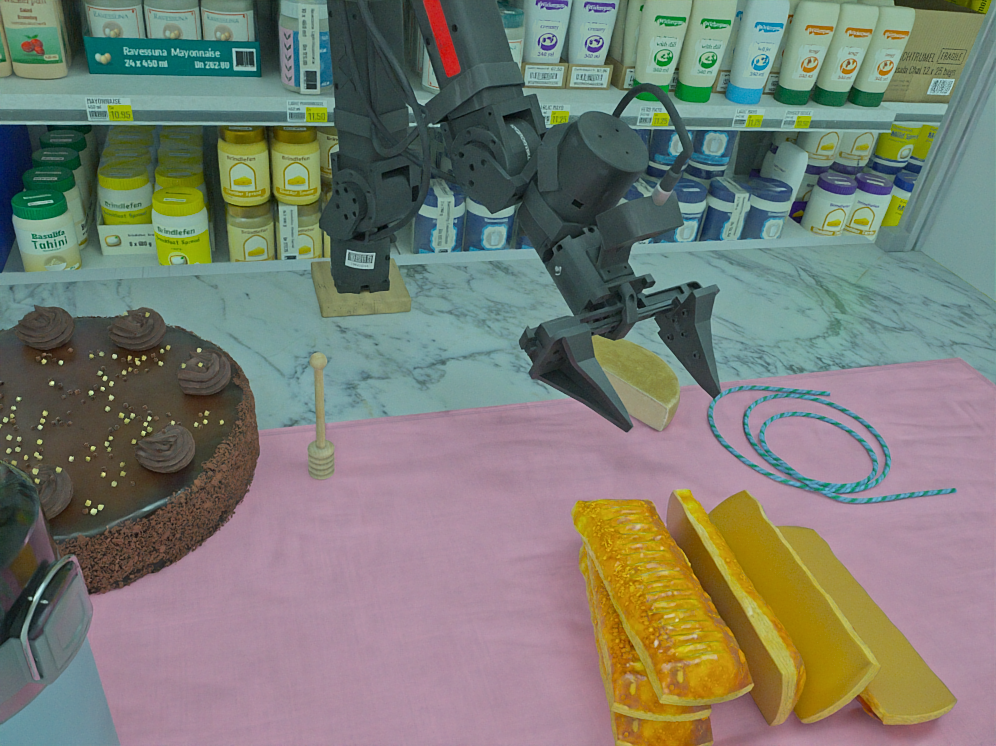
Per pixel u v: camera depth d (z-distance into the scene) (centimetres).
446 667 50.4
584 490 64.9
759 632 47.9
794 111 152.7
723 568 51.6
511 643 52.4
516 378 76.7
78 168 146.8
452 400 72.9
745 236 173.2
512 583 56.4
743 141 216.5
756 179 171.7
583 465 67.4
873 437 74.9
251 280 86.3
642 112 144.2
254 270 88.7
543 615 54.5
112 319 68.2
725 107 148.3
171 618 51.2
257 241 140.6
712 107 147.5
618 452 69.2
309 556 56.5
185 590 53.0
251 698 47.3
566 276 62.3
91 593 52.0
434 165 177.6
